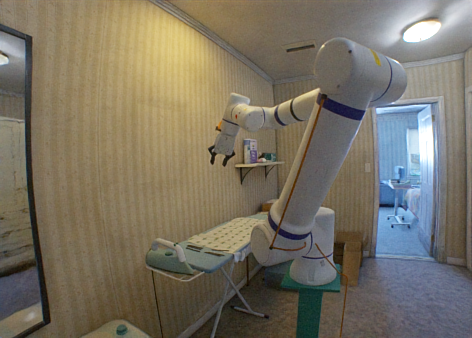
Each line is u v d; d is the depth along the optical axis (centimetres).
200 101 179.5
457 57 210.4
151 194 135.0
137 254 122.6
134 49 122.6
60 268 83.7
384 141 579.8
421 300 167.2
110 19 106.6
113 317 103.2
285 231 68.7
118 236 112.7
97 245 101.3
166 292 139.4
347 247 238.0
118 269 110.3
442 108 219.3
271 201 273.4
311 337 84.0
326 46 47.1
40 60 78.7
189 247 130.1
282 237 70.3
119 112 115.9
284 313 178.9
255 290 222.9
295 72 293.3
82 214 95.9
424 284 188.3
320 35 191.7
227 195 211.7
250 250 138.5
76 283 89.1
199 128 177.9
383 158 583.1
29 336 72.7
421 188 293.3
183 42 161.0
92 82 100.9
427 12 145.7
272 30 186.9
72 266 88.6
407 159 546.6
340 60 44.0
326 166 56.5
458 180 215.0
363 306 171.4
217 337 152.7
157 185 139.5
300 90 311.5
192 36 170.2
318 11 154.1
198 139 176.6
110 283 104.8
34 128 77.8
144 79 130.5
